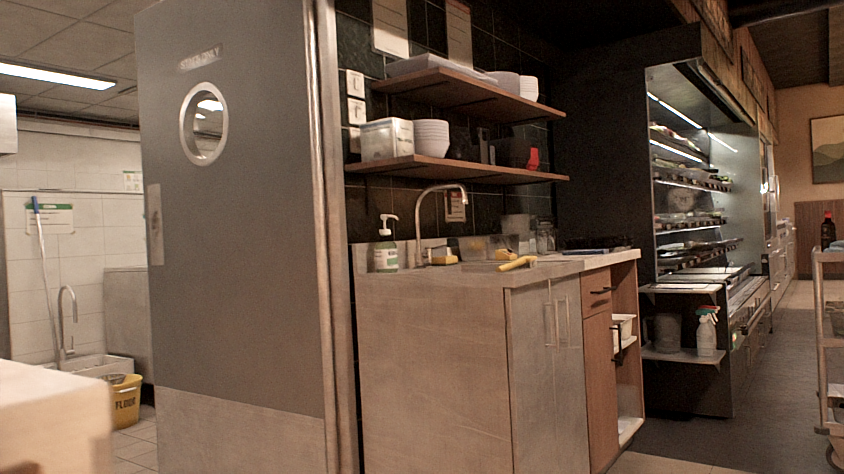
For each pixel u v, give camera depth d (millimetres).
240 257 2149
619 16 3094
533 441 1683
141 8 3995
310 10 1911
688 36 2913
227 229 2189
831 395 2476
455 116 2554
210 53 2214
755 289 4004
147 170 2506
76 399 497
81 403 500
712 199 5100
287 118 1974
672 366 3010
